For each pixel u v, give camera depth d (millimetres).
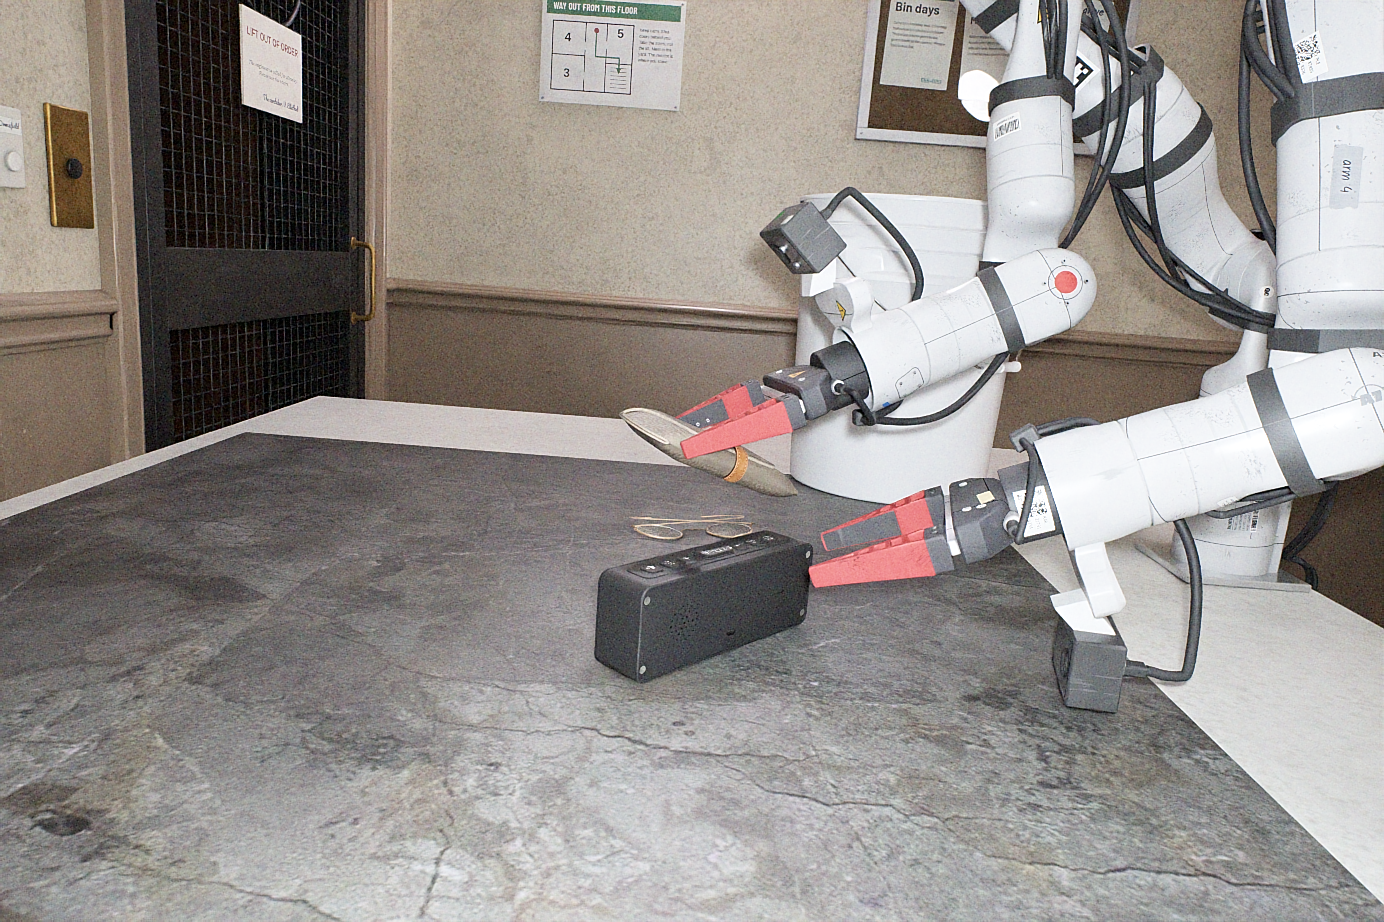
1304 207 562
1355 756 597
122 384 1230
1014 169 770
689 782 509
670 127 2131
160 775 479
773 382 779
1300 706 666
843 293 725
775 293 2197
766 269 2187
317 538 868
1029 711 625
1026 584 890
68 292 1138
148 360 1316
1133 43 2032
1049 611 821
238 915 386
